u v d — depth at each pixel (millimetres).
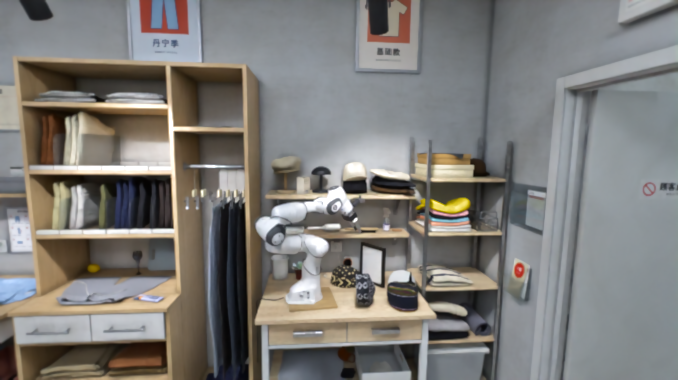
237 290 1947
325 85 2344
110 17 2173
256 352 2226
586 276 1779
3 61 2150
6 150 2216
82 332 1774
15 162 2230
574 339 1821
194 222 2217
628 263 1782
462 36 2385
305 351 2430
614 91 1664
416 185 2490
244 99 1878
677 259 1794
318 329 1860
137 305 1819
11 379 2163
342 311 1904
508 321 2191
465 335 2258
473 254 2567
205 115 2291
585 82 1565
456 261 2592
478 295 2581
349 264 2403
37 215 1887
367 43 2326
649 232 1767
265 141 2355
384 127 2416
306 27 2286
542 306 1852
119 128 2253
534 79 1941
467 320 2406
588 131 1717
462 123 2462
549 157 1819
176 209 1923
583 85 1589
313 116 2363
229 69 1898
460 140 2477
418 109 2421
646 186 1734
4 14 2118
